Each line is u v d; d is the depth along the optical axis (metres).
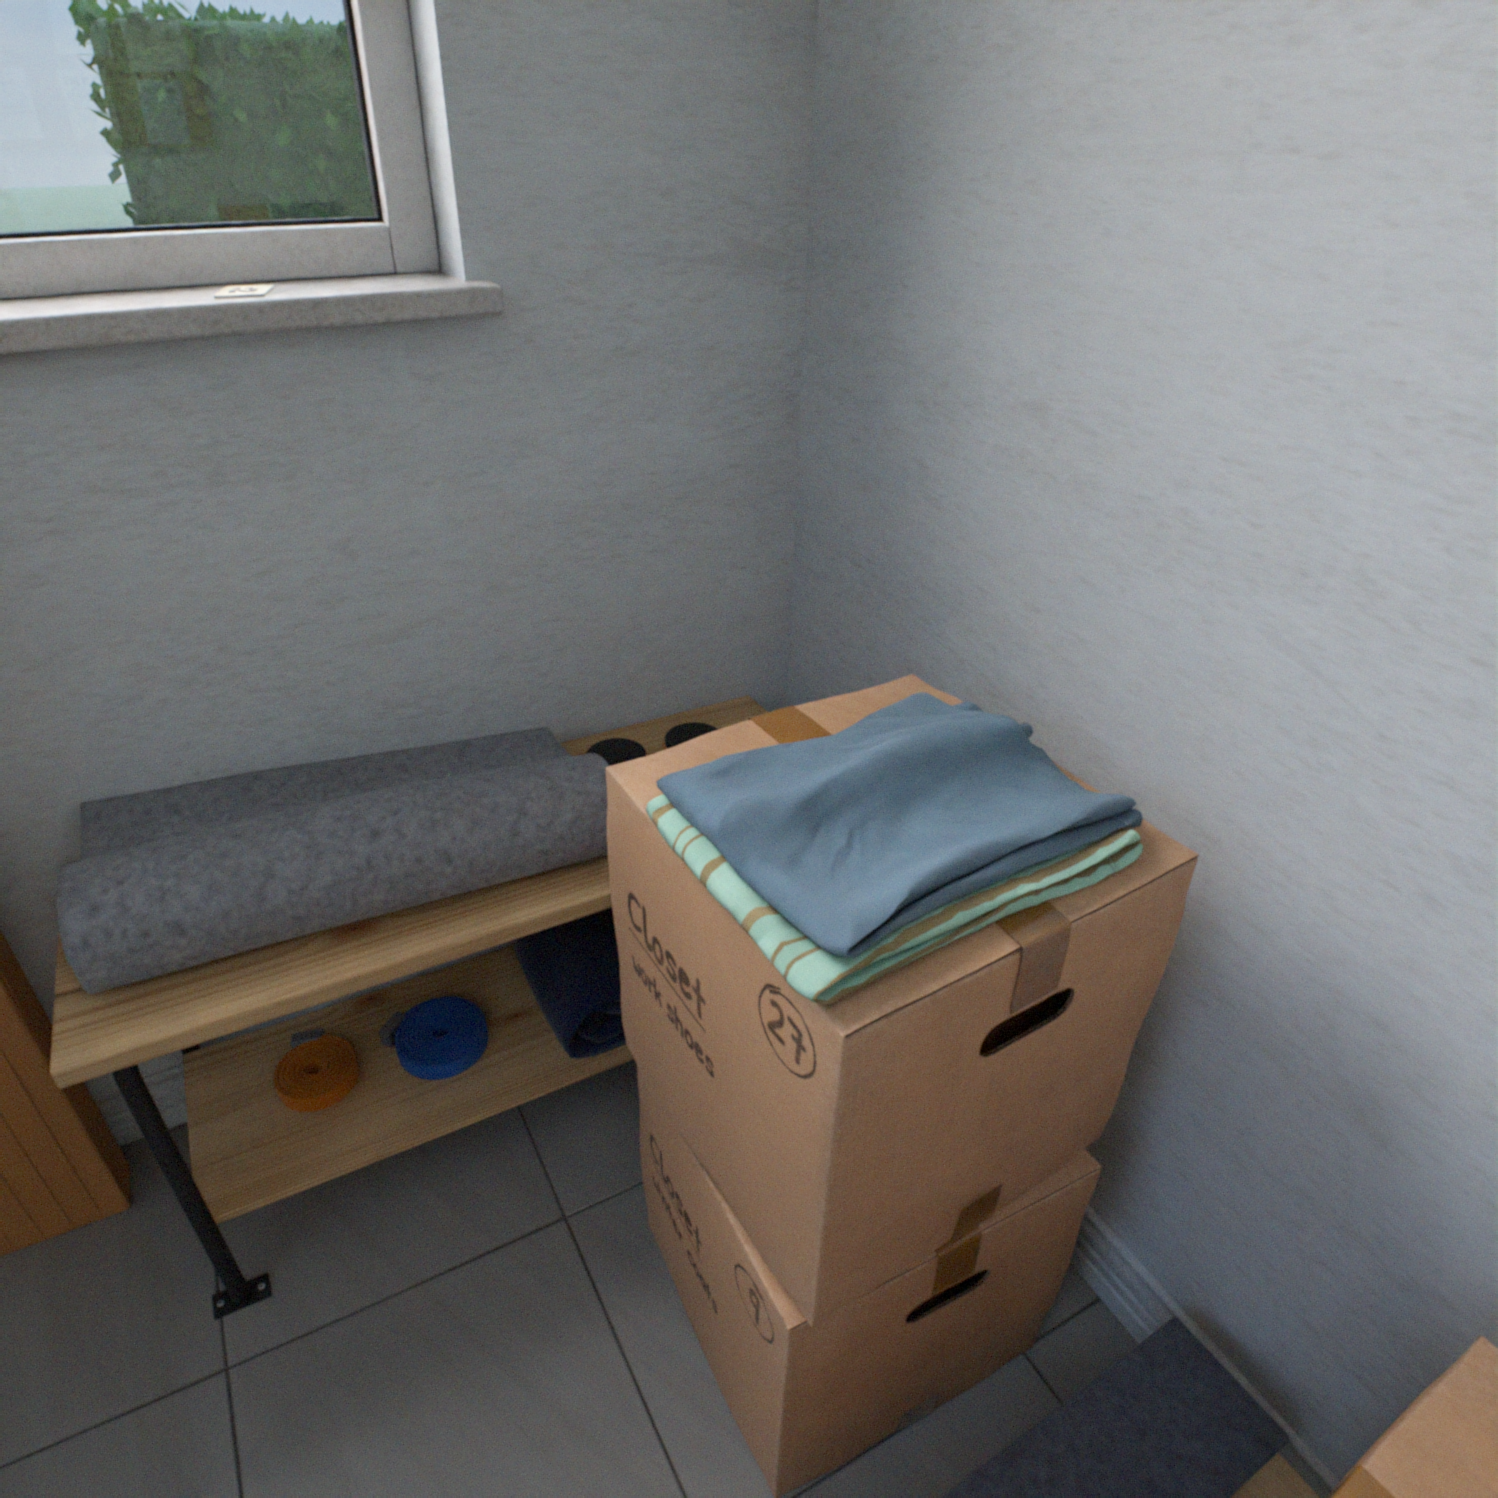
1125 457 0.833
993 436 0.967
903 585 1.163
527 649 1.244
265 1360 1.065
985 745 0.783
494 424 1.086
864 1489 0.972
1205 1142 0.949
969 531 1.035
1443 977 0.696
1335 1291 0.849
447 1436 1.006
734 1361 0.951
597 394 1.126
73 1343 1.071
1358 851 0.733
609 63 0.963
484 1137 1.317
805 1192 0.690
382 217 1.039
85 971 0.880
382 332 0.985
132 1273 1.143
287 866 0.951
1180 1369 0.921
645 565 1.268
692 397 1.185
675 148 1.034
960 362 0.982
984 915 0.645
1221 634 0.793
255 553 1.029
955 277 0.957
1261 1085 0.870
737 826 0.679
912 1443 1.009
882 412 1.115
